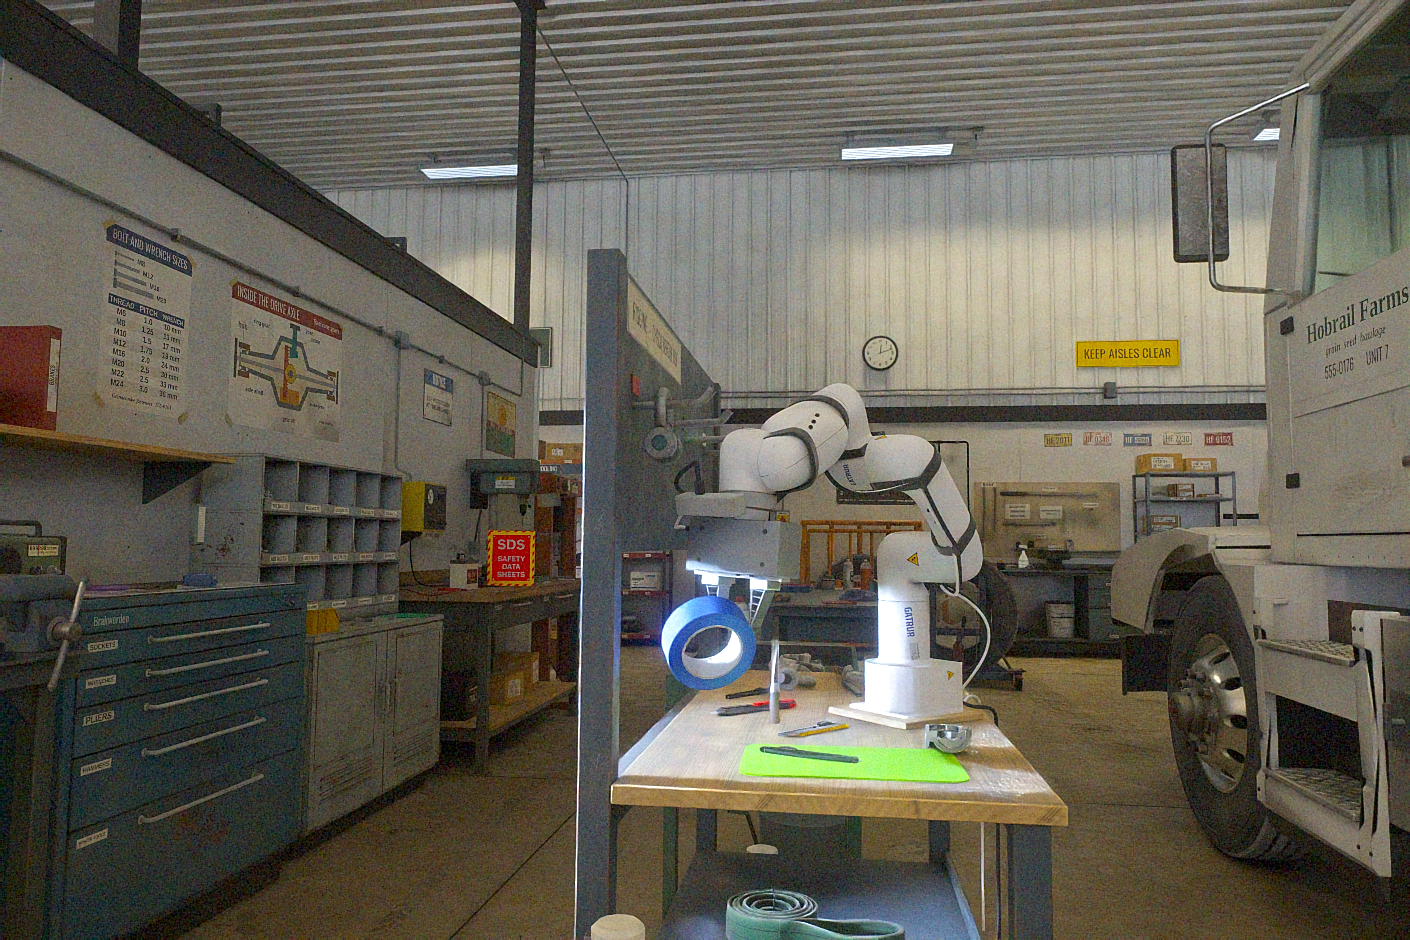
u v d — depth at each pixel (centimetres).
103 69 316.9
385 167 1153.9
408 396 546.9
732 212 1146.1
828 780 111.1
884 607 152.8
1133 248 1078.3
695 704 162.6
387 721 406.6
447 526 601.3
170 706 261.6
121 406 327.5
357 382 488.8
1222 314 1059.5
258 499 357.0
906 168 1119.3
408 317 547.0
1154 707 695.8
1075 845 372.3
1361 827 250.7
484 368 664.6
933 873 188.2
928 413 1094.2
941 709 149.4
